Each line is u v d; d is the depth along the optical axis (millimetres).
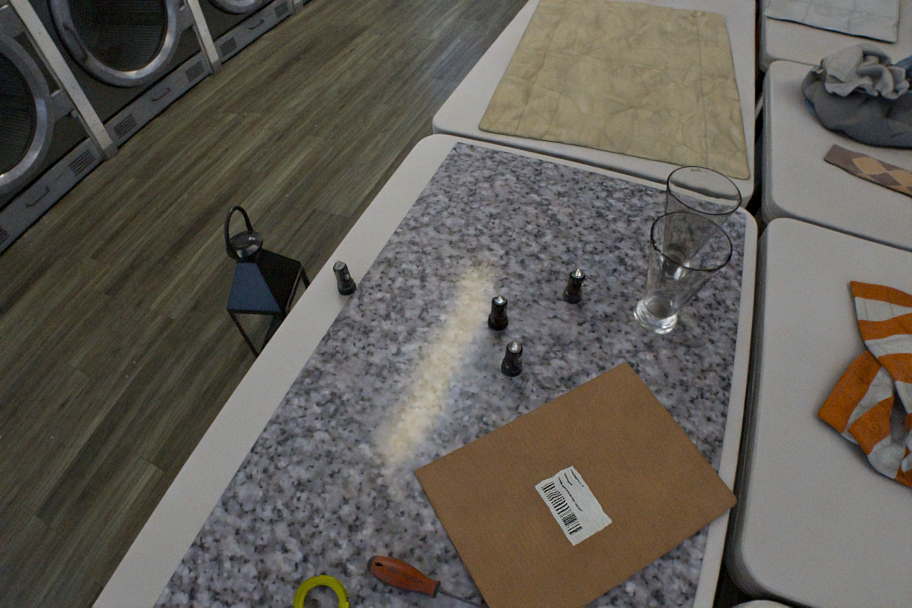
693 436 549
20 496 1472
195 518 543
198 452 589
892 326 584
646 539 488
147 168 2440
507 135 894
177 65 3012
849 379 558
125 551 1357
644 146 844
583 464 539
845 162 798
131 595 497
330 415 603
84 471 1510
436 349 643
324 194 2163
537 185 806
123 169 2465
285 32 3254
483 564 485
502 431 569
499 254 726
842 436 530
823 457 519
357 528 525
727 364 596
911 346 544
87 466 1519
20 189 2162
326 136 2424
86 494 1464
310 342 666
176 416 1601
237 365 1695
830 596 440
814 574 453
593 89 957
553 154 862
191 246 2057
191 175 2355
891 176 763
